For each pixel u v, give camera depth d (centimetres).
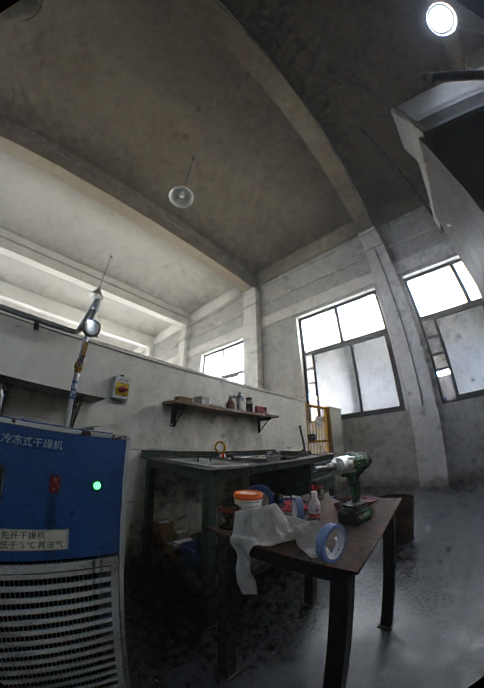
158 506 144.6
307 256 616.1
